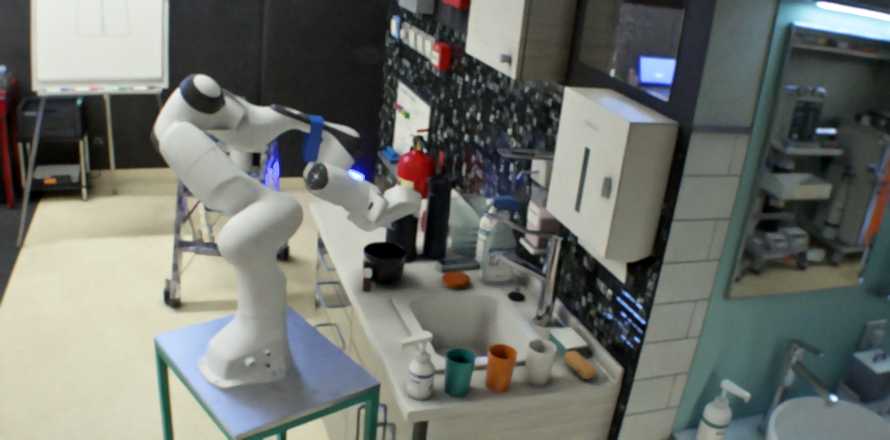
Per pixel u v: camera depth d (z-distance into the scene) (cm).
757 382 189.1
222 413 156.6
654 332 169.1
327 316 256.6
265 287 163.4
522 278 223.7
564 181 175.3
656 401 179.0
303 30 469.3
